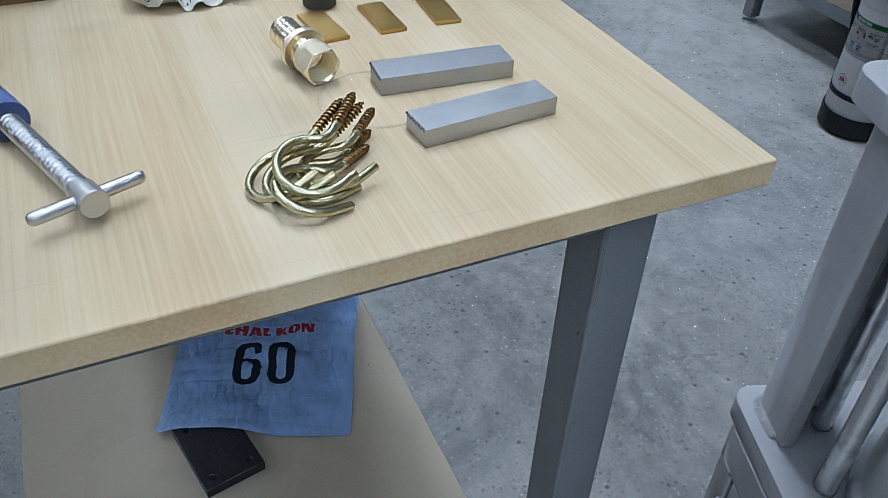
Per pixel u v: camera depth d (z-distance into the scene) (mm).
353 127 483
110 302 361
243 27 586
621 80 539
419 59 528
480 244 411
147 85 515
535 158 462
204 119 485
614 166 458
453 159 459
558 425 642
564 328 592
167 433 1119
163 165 446
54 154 421
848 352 724
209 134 472
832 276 667
